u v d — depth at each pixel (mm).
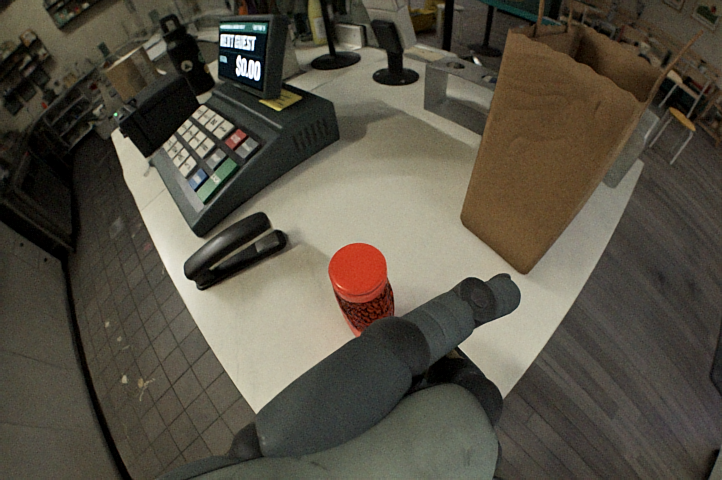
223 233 339
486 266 350
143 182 508
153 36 1642
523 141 207
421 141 443
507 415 1102
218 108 449
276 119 374
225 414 1219
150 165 517
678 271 1211
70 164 2621
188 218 392
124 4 1814
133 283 1557
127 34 2255
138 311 1476
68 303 1599
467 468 60
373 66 573
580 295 1243
